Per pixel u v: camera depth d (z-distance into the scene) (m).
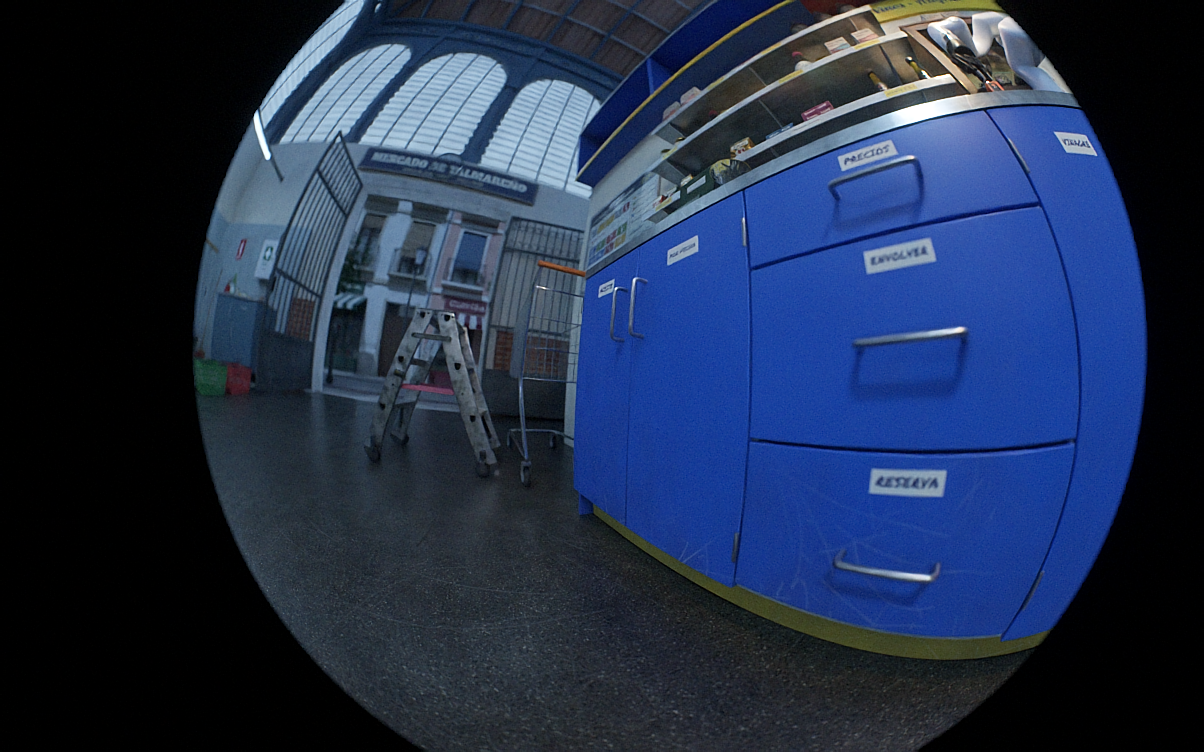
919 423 0.257
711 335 0.541
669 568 0.620
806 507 0.349
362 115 1.662
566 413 2.261
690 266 0.611
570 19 3.375
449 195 2.921
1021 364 0.159
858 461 0.309
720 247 0.550
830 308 0.371
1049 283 0.122
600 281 0.947
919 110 0.233
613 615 0.413
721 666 0.274
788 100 0.786
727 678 0.242
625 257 0.838
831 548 0.303
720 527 0.455
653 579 0.564
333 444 0.772
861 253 0.338
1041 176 0.095
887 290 0.308
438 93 2.669
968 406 0.211
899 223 0.293
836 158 0.365
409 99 2.321
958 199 0.219
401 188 2.428
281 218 1.006
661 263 0.693
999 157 0.149
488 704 0.109
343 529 0.317
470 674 0.155
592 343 0.926
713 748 0.093
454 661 0.167
